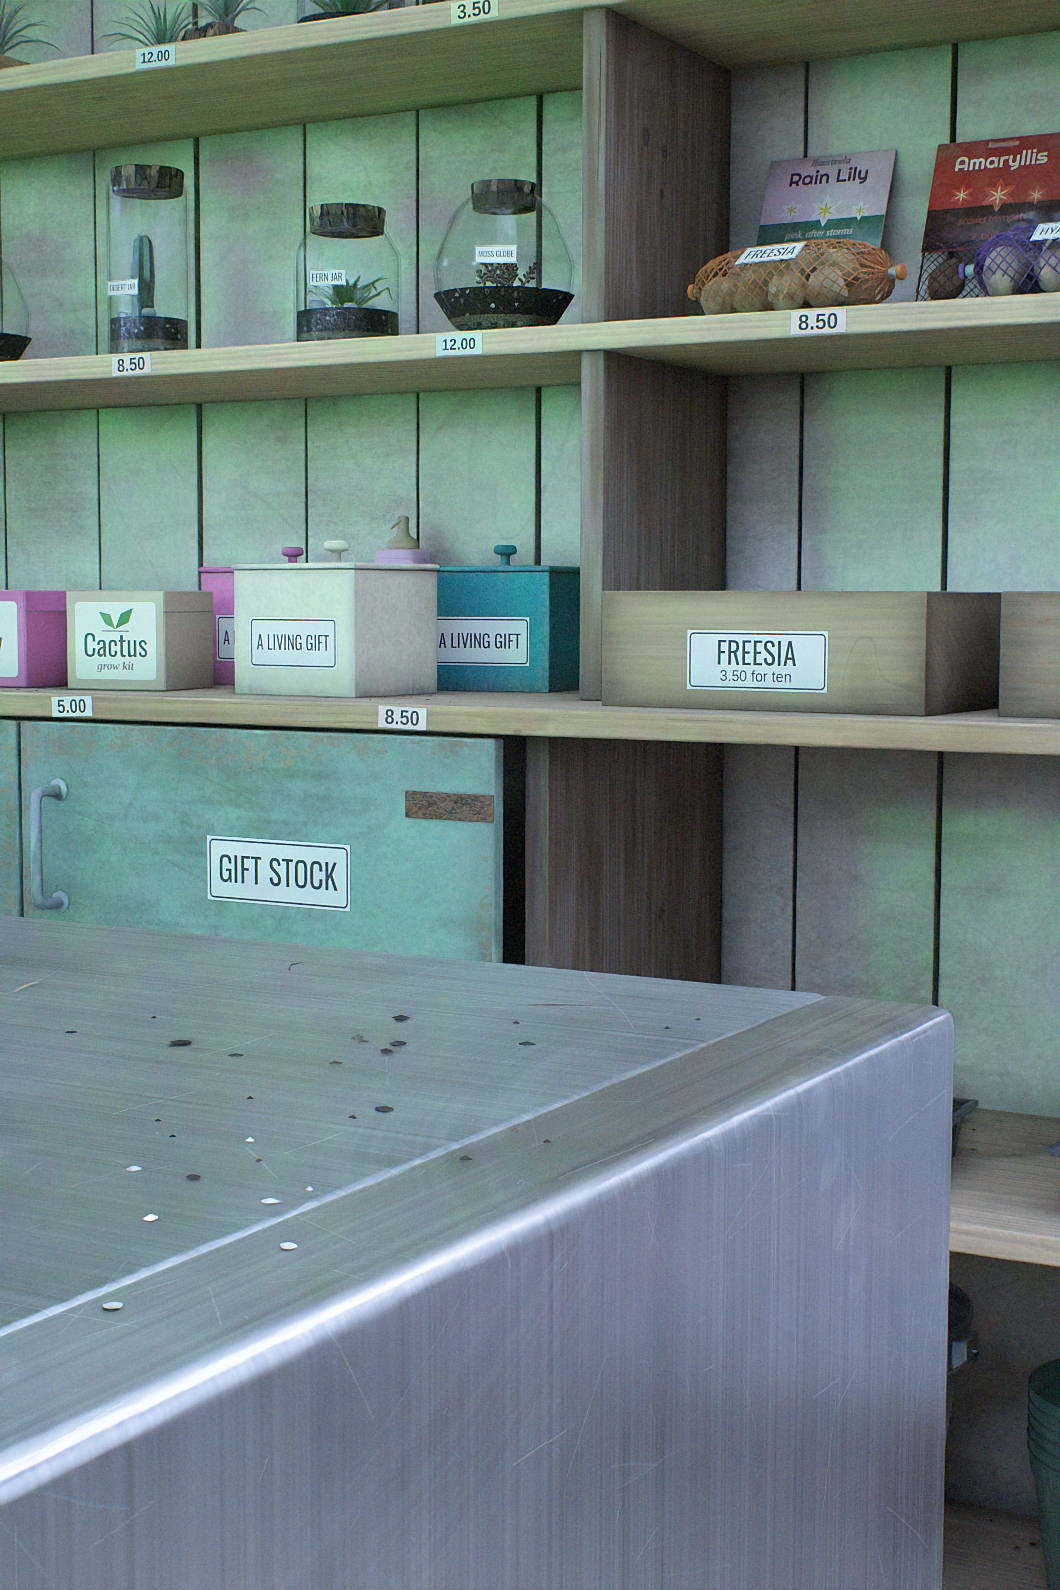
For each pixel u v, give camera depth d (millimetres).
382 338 2085
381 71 2195
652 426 2074
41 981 641
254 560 2528
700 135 2134
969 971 2149
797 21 2000
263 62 2160
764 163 2185
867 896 2191
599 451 1991
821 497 2181
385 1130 462
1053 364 2063
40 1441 292
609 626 1908
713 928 2250
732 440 2225
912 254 2117
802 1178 514
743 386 2215
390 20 2053
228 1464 322
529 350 2009
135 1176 425
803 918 2226
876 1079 554
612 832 2042
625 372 2020
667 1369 453
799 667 1814
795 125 2166
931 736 1705
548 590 2182
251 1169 430
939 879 2168
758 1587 502
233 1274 363
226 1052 541
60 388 2362
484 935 1915
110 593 2190
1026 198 2032
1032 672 1742
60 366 2278
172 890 2080
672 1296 454
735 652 1844
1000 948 2132
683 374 2127
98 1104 485
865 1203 551
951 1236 1751
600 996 620
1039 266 1802
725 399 2214
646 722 1825
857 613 1783
